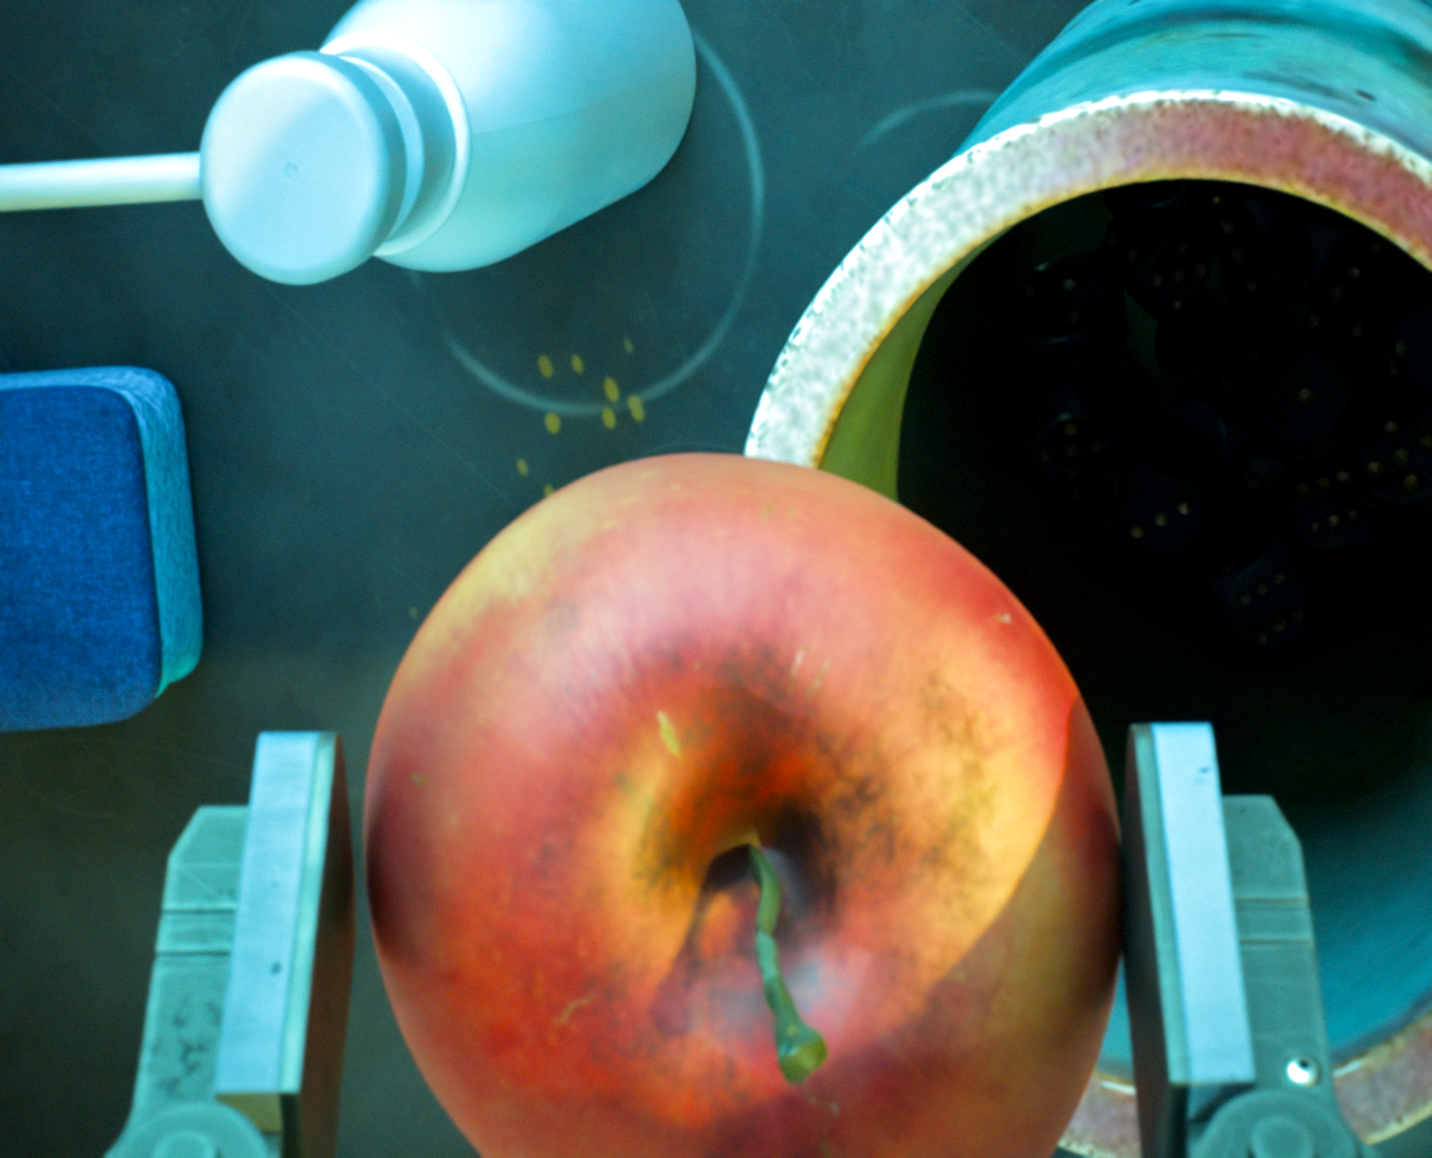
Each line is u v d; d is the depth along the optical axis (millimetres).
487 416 780
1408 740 599
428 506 784
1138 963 310
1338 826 571
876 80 757
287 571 791
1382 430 682
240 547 792
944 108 756
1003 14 751
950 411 641
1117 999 493
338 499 787
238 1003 291
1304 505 694
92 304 791
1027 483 717
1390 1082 460
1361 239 687
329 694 793
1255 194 704
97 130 786
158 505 769
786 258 765
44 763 805
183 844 308
